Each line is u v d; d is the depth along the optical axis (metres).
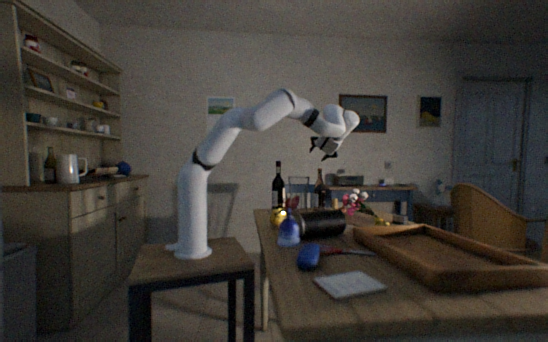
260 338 1.669
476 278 0.679
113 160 2.848
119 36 2.888
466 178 3.375
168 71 2.952
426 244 1.002
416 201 3.301
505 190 3.431
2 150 1.651
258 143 3.086
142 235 2.823
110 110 2.817
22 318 1.446
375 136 3.206
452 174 3.310
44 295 1.721
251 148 3.083
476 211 2.324
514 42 3.266
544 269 0.711
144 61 2.924
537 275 0.709
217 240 1.151
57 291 1.726
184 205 0.936
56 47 2.201
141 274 0.811
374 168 3.228
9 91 1.636
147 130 2.969
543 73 3.348
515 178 3.433
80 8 2.570
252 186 3.109
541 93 3.362
